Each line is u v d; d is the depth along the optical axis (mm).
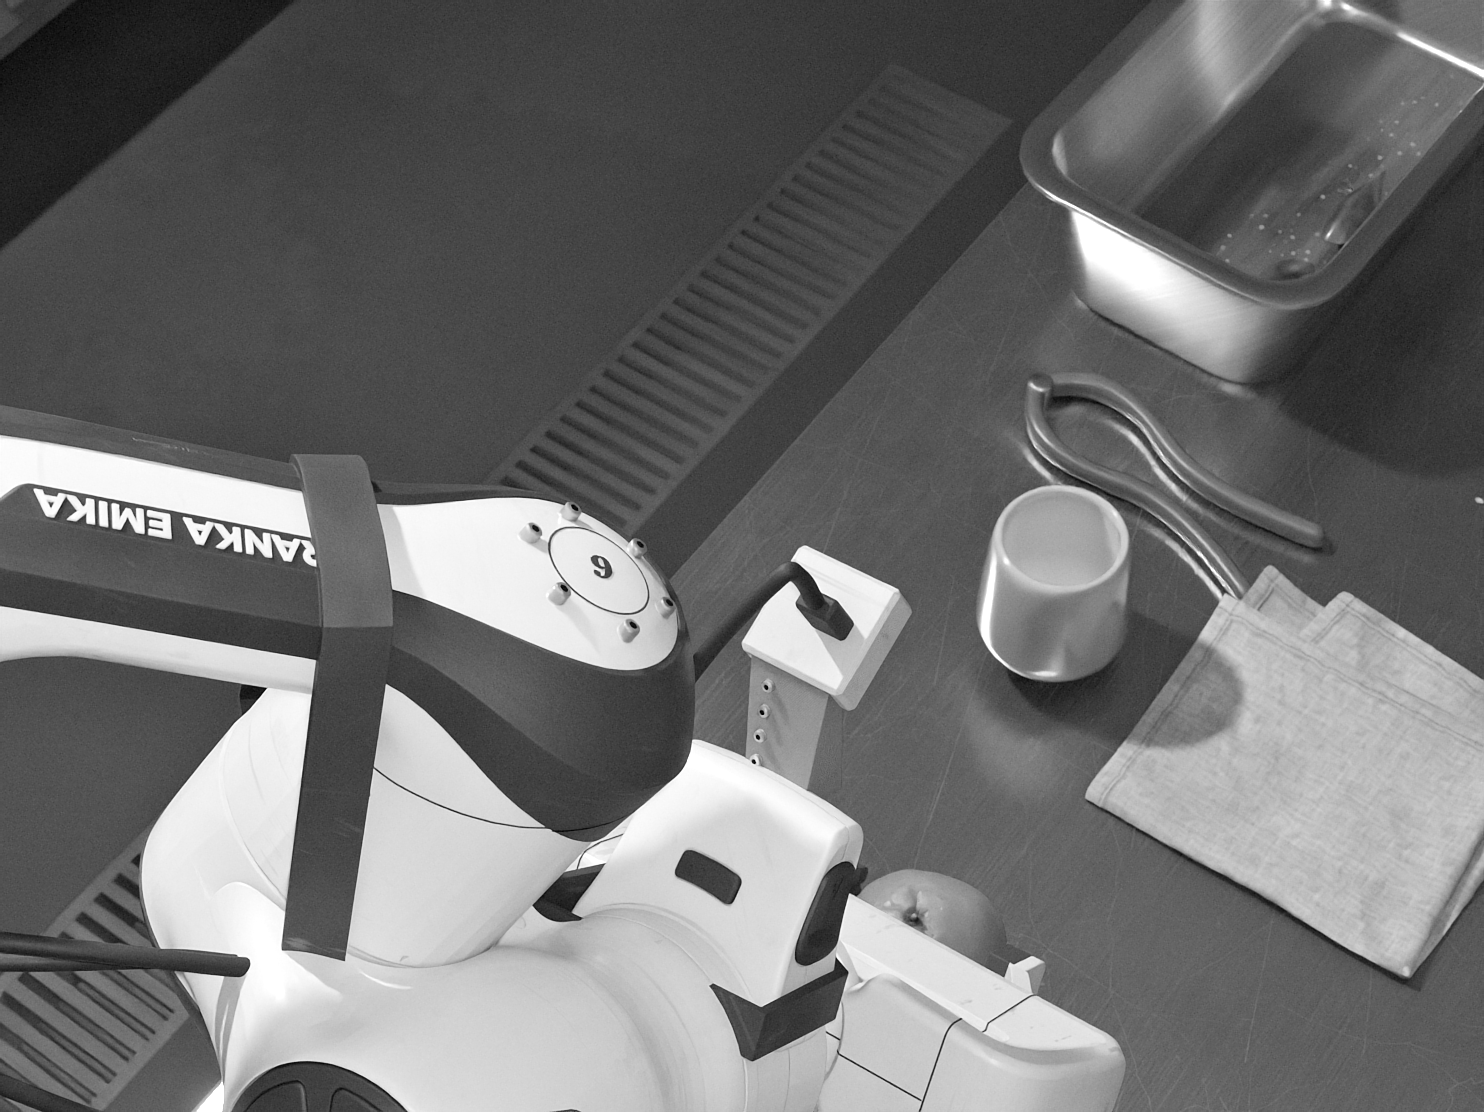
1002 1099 794
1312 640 1222
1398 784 1173
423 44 2785
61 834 2226
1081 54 2747
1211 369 1310
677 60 2760
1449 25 1438
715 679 1222
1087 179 1335
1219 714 1197
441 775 678
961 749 1196
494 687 664
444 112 2724
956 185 2641
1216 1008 1116
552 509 711
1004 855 1163
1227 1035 1108
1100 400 1308
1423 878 1141
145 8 2831
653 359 2519
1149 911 1144
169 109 2739
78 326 2564
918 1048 803
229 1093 684
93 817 2235
